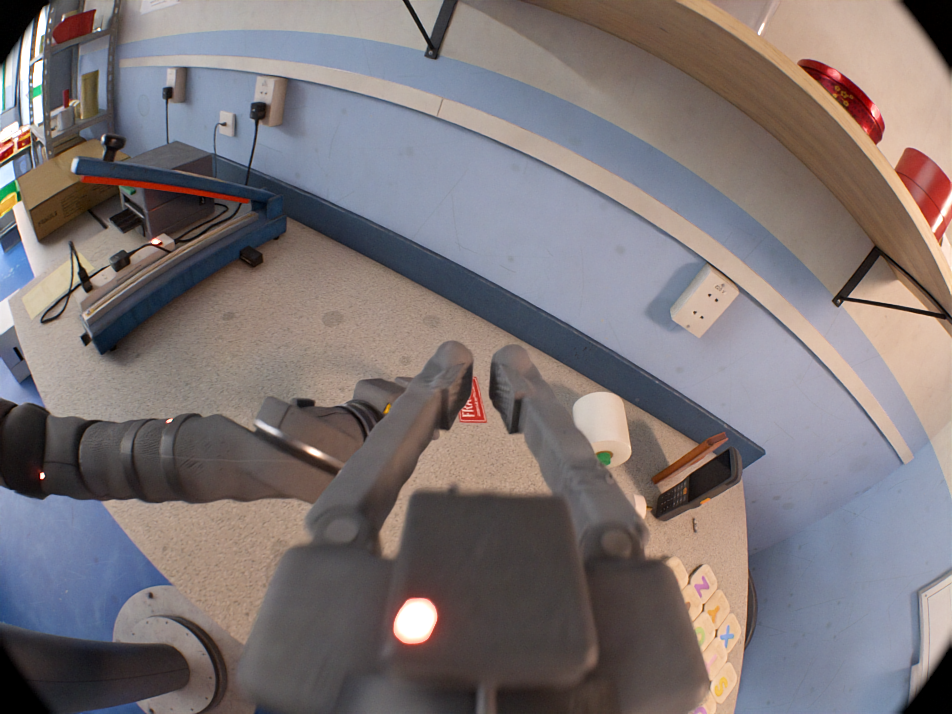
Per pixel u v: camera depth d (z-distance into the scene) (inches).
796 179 15.12
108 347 15.82
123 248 21.87
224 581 12.21
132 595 24.51
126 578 25.45
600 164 20.69
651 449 27.64
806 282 18.48
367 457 4.64
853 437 22.30
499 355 7.19
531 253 26.68
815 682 14.69
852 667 11.57
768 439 27.29
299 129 26.37
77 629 15.68
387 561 2.80
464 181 24.98
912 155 5.63
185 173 17.17
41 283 15.36
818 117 6.97
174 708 15.37
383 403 12.93
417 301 30.03
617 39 15.00
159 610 24.56
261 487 8.58
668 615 2.24
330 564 2.65
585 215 23.28
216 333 20.95
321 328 24.62
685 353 26.36
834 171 10.42
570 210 23.48
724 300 20.96
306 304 25.60
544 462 5.43
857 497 25.26
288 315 24.30
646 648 2.00
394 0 16.97
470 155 23.53
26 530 18.00
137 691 10.06
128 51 23.16
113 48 21.95
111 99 29.23
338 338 24.57
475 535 2.22
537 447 5.80
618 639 2.11
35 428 5.99
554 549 2.12
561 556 2.07
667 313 25.09
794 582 28.14
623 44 15.08
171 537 12.22
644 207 20.66
